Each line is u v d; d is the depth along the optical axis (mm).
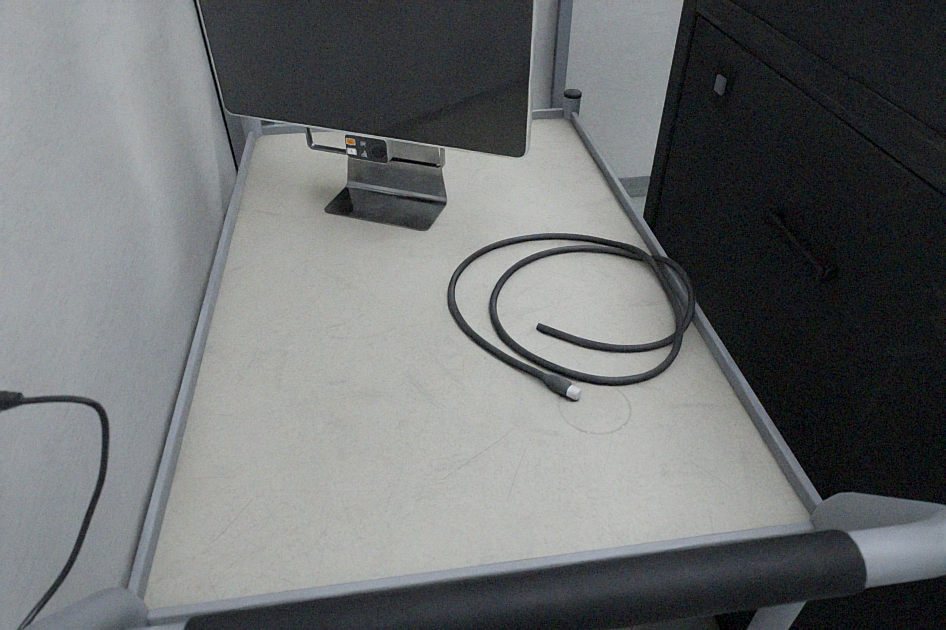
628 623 320
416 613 309
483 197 898
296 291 740
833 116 775
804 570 327
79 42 654
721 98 1021
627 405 611
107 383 647
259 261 784
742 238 1000
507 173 950
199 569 487
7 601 462
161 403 784
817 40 790
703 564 327
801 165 841
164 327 817
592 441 579
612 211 871
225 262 781
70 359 580
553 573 325
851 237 761
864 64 717
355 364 651
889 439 730
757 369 991
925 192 650
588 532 511
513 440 580
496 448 573
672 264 743
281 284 750
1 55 516
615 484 545
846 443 803
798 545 336
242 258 788
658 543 489
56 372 554
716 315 1104
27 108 547
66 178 602
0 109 508
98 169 671
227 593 473
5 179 506
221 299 729
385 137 771
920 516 395
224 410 605
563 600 315
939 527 348
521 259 775
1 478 468
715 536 493
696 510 526
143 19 842
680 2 2062
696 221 1145
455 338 681
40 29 580
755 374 998
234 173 1266
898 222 689
